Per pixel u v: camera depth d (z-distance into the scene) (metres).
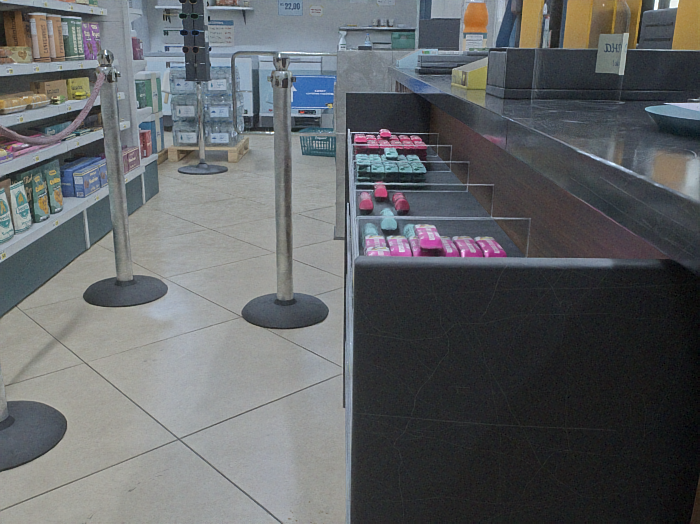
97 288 2.777
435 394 0.335
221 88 5.860
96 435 1.800
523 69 0.829
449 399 0.336
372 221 0.842
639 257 0.441
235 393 2.025
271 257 3.330
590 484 0.351
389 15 8.254
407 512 0.356
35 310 2.633
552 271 0.317
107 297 2.692
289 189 2.481
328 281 3.000
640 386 0.335
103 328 2.476
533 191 0.687
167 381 2.092
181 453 1.726
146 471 1.651
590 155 0.406
